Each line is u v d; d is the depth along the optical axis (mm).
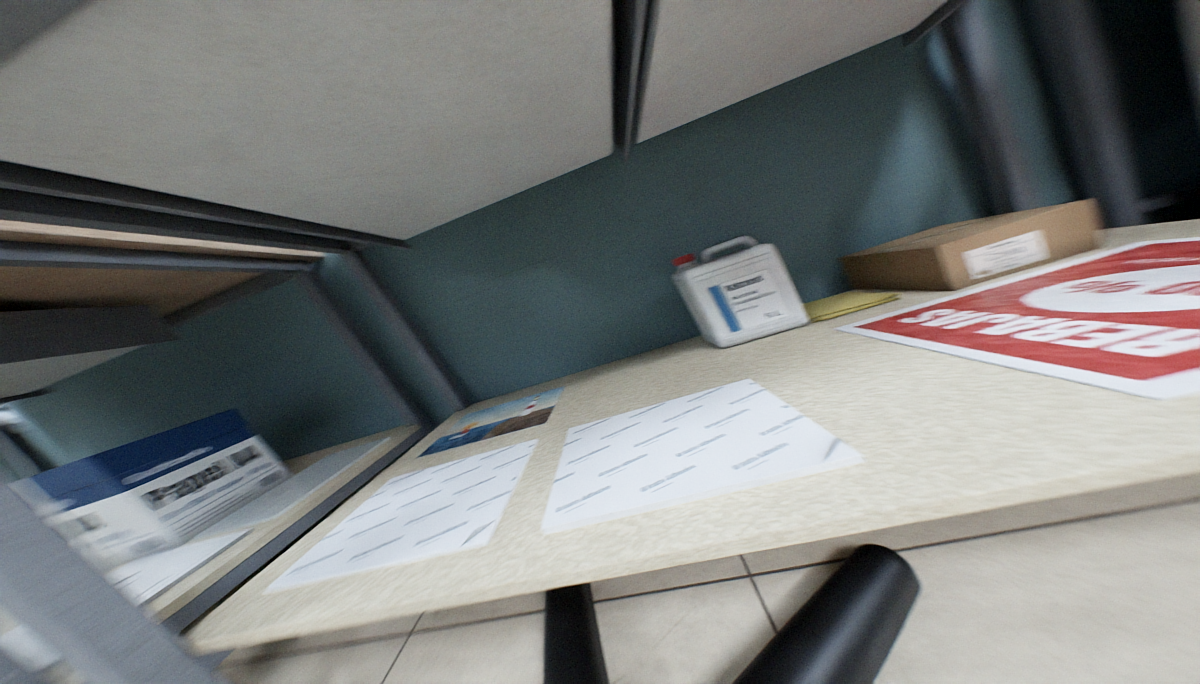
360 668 385
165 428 1117
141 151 243
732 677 264
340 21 201
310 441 1073
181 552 547
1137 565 249
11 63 168
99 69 183
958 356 354
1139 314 318
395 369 975
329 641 441
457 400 899
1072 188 706
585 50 296
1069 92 625
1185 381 229
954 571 284
